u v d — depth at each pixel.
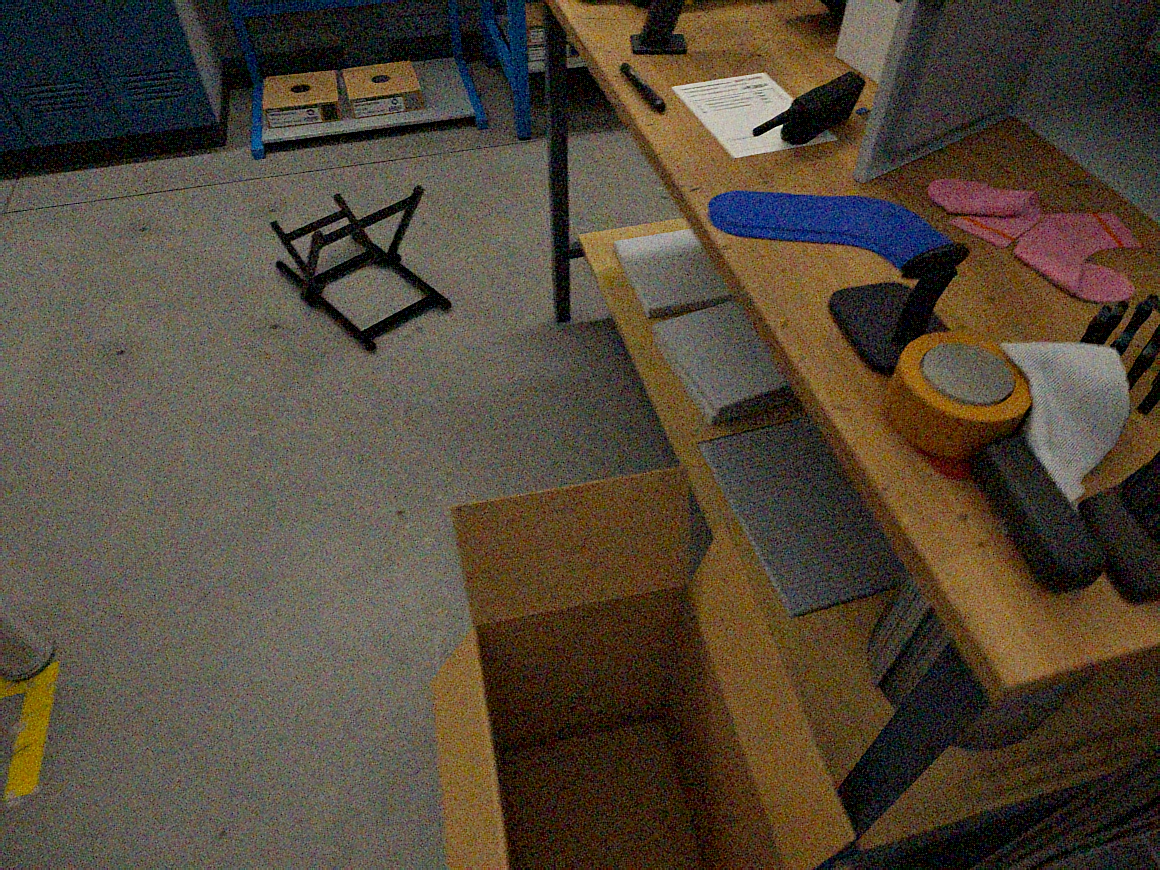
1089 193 0.932
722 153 0.999
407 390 1.987
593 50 1.209
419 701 1.447
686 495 0.993
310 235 2.444
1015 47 0.944
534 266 2.332
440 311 2.195
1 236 2.449
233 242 2.421
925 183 0.949
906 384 0.647
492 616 1.023
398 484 1.786
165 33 2.469
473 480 1.793
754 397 1.542
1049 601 0.570
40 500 1.761
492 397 1.969
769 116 1.061
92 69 2.488
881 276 0.827
